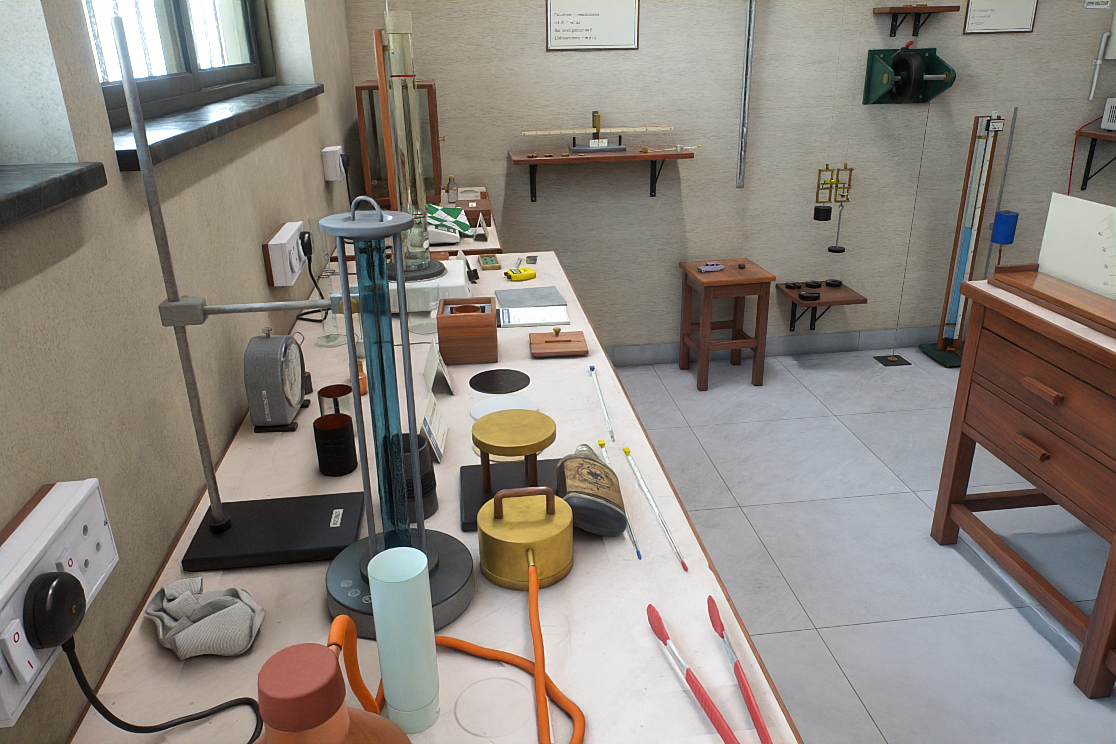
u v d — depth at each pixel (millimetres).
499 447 1014
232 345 1334
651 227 3593
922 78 3246
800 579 2304
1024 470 2044
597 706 753
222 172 1342
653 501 1076
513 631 850
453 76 3259
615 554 973
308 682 410
